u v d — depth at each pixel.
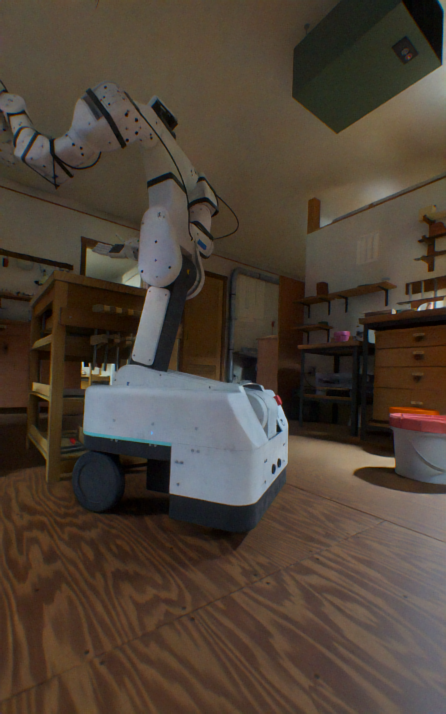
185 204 1.185
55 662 0.463
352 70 1.745
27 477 1.269
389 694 0.433
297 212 3.997
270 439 0.949
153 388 0.952
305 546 0.815
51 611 0.562
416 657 0.494
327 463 1.660
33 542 0.787
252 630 0.535
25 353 3.114
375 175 3.235
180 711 0.401
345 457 1.809
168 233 1.043
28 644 0.492
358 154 2.947
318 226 3.694
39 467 1.408
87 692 0.421
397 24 1.514
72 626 0.530
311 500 1.133
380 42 1.597
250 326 5.669
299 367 3.697
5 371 3.020
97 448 0.947
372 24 1.530
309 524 0.942
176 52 2.081
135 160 3.140
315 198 3.655
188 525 0.907
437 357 2.039
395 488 1.298
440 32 1.680
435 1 1.648
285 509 1.045
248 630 0.535
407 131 2.660
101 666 0.459
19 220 3.592
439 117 2.510
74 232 3.933
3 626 0.525
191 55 2.097
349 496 1.187
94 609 0.570
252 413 0.903
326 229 3.499
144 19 1.895
